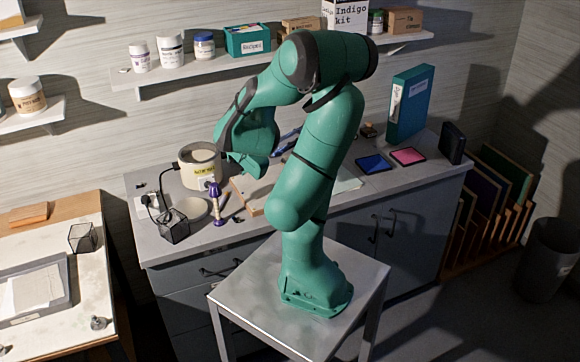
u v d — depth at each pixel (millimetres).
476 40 2122
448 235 2030
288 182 926
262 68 1748
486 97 2397
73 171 1659
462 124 2441
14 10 1153
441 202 1849
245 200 1545
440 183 1769
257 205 1520
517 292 2272
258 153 1161
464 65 2186
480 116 2468
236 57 1514
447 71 2162
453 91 2260
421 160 1752
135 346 2082
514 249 2546
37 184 1623
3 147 1486
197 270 1486
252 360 2016
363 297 1167
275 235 1383
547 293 2142
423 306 2242
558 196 2236
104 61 1477
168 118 1705
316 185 917
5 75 1355
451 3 1930
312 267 1108
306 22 1569
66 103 1501
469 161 1761
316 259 1107
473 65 2213
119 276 1957
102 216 1609
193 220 1486
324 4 1612
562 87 2045
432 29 1973
